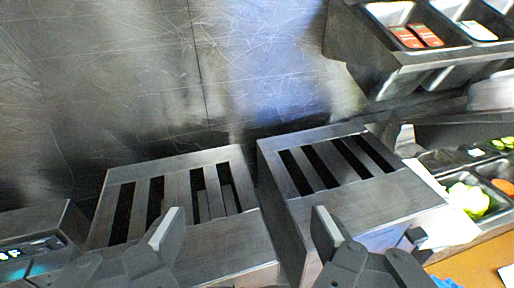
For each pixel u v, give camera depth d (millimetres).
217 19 470
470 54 398
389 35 403
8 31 384
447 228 519
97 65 455
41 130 495
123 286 94
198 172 528
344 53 497
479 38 463
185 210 430
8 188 551
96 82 472
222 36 493
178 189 468
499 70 556
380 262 103
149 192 471
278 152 565
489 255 599
